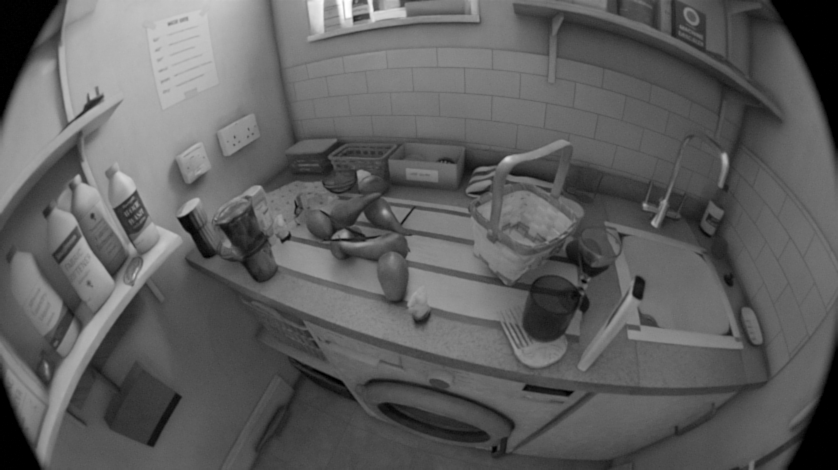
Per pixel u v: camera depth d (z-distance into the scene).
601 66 0.506
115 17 0.166
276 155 0.929
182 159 0.540
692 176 0.538
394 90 0.761
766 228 0.271
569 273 0.502
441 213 0.679
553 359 0.368
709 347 0.305
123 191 0.313
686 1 0.225
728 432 0.233
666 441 0.497
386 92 0.772
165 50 0.375
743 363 0.237
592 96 0.566
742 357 0.247
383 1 2.153
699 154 0.486
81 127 0.160
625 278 0.474
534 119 0.679
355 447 1.003
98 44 0.165
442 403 0.562
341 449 0.994
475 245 0.517
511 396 0.494
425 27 0.607
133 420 0.366
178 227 0.599
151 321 0.521
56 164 0.180
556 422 0.528
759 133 0.252
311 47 0.729
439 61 0.661
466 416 0.551
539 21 0.496
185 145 0.561
